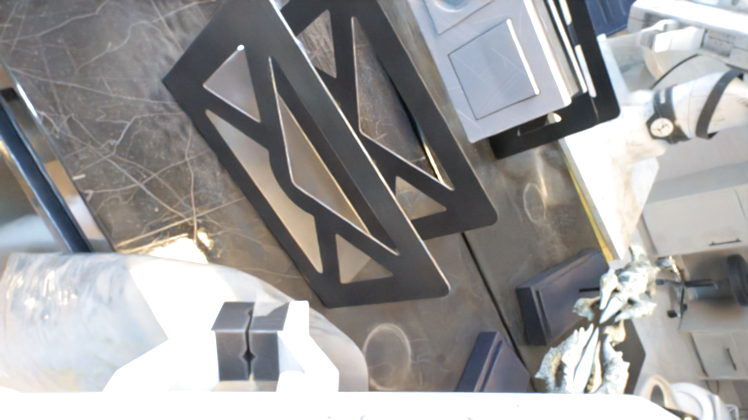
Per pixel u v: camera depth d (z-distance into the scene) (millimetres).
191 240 271
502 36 323
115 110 258
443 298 409
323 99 215
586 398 98
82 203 242
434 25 354
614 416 93
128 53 270
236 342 128
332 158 339
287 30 204
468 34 340
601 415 93
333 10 269
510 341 462
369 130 391
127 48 270
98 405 90
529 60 321
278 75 322
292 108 333
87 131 247
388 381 347
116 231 246
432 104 267
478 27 334
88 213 242
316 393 96
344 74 290
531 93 326
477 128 367
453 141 273
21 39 236
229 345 128
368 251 260
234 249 287
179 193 272
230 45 229
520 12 312
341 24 271
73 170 239
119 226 247
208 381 128
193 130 286
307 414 90
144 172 261
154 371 110
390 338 357
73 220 596
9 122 573
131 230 251
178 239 266
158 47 283
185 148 280
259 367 132
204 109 271
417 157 426
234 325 129
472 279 442
